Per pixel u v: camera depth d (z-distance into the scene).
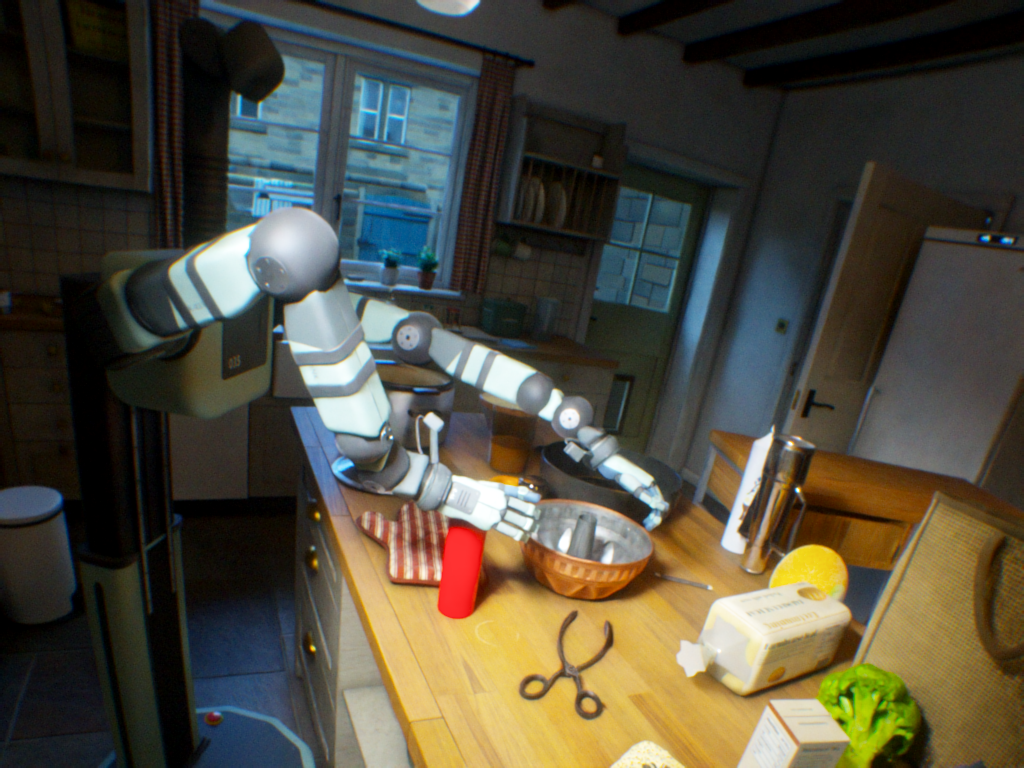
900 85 3.011
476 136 3.079
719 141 3.663
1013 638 0.685
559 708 0.817
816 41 2.871
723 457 1.959
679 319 4.452
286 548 2.865
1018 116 2.555
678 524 1.452
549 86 3.154
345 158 3.112
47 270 2.663
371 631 0.906
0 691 1.767
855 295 2.590
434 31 2.830
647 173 3.853
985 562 0.667
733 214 3.928
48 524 1.961
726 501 1.958
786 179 3.726
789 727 0.629
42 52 2.114
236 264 0.585
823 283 3.608
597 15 3.063
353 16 2.675
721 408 4.403
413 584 1.022
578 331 3.900
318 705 1.713
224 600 2.423
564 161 3.129
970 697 0.733
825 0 2.457
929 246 2.354
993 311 2.155
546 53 3.067
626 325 4.323
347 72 2.907
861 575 2.741
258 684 2.047
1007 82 2.586
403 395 1.485
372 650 0.906
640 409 4.713
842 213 3.428
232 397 0.945
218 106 0.793
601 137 3.378
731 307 4.250
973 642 0.729
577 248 3.626
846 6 2.417
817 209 3.543
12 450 2.452
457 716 0.772
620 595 1.111
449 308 3.375
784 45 3.007
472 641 0.917
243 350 0.942
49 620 2.076
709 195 4.081
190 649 2.131
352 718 1.303
